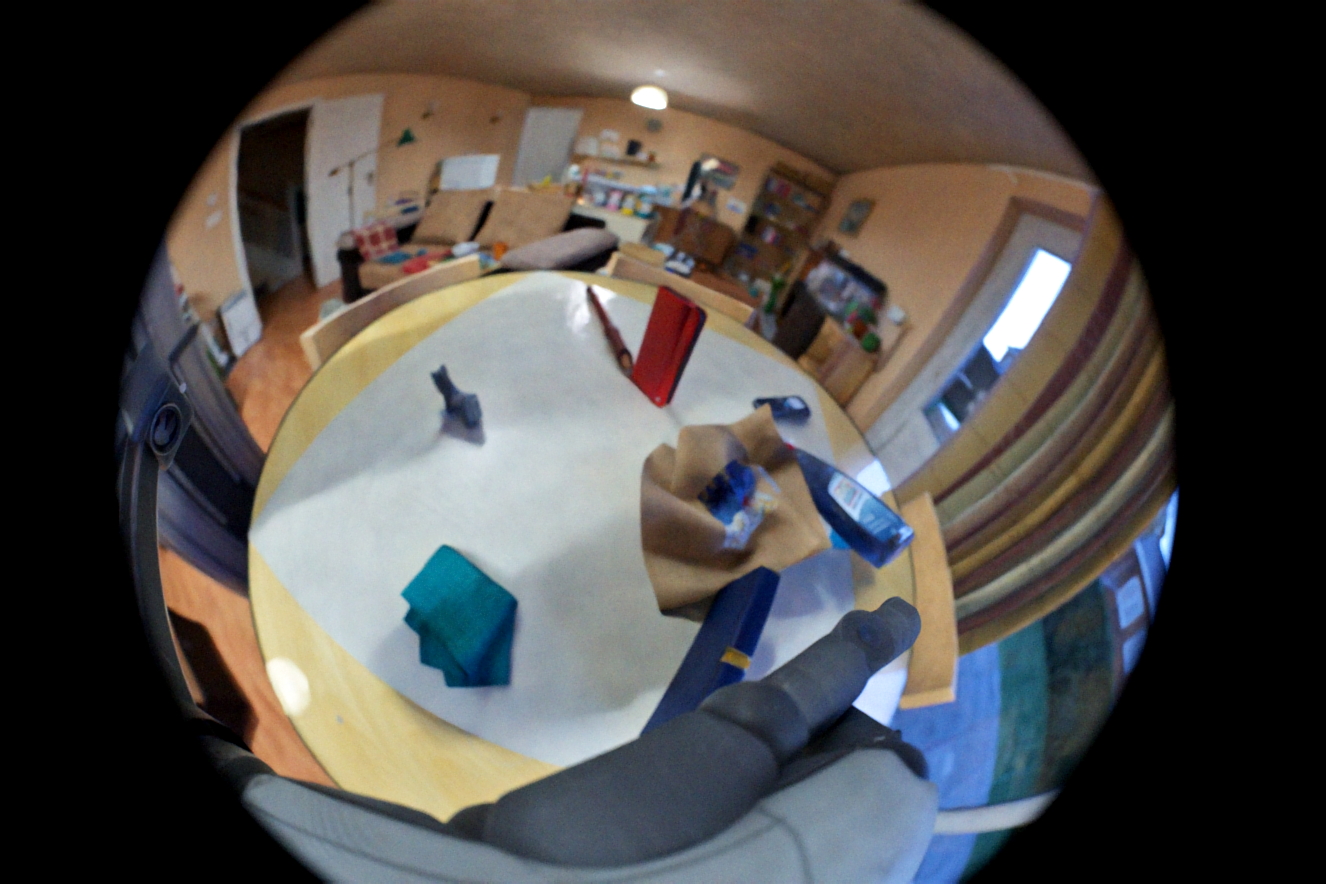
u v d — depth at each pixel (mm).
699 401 517
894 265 1353
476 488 308
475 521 286
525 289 614
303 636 137
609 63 1183
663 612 287
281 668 99
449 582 226
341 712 116
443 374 316
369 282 1187
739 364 651
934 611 416
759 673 265
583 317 590
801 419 592
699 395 528
